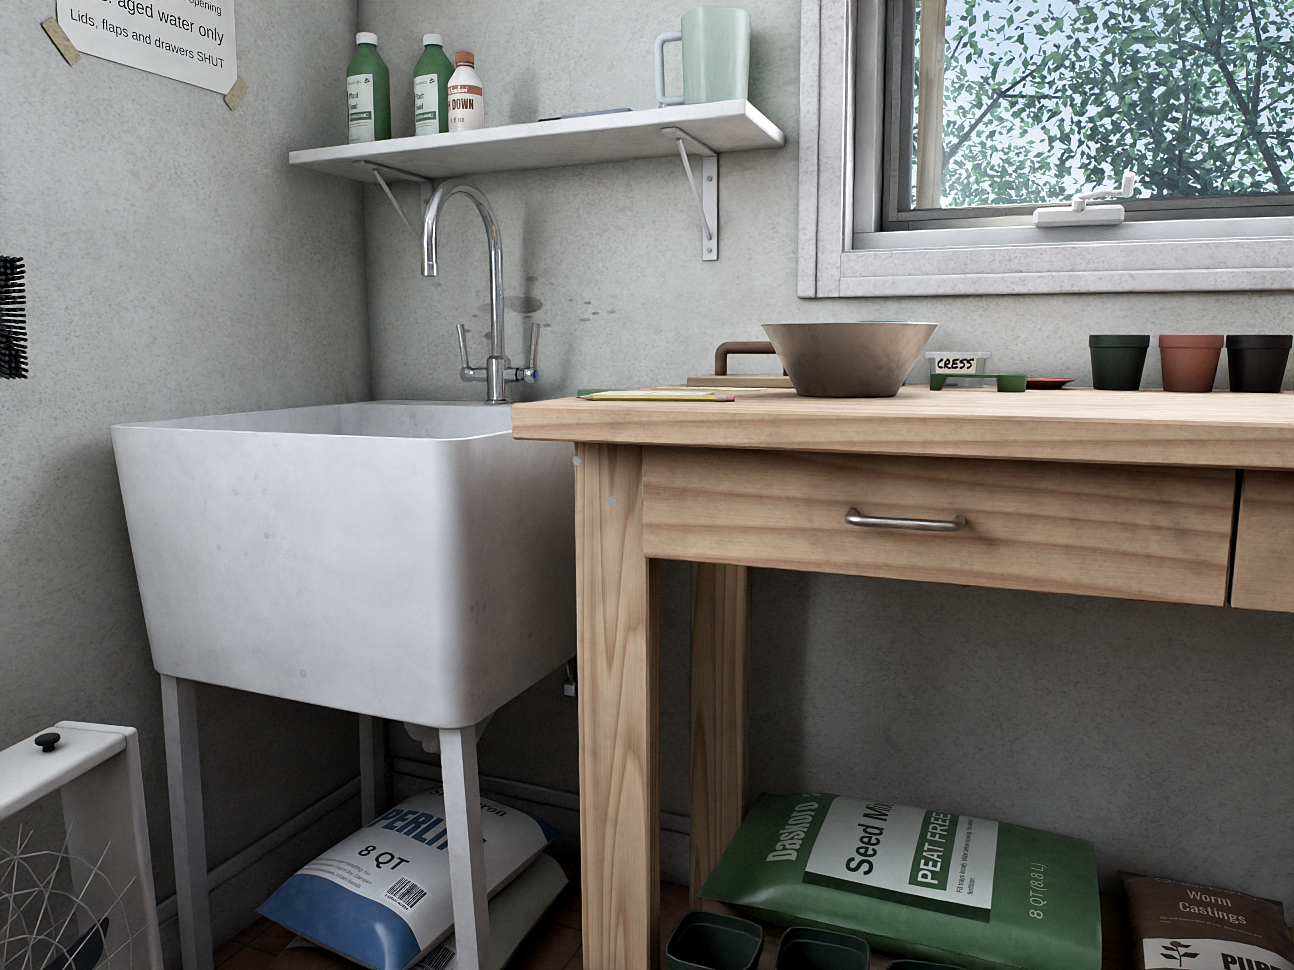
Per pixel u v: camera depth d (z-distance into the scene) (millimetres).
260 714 1529
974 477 814
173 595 1178
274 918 1288
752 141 1355
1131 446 708
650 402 934
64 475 1185
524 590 1133
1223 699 1262
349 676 1085
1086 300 1263
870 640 1447
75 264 1183
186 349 1355
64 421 1181
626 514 982
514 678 1133
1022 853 1158
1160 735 1300
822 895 1117
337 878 1299
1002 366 1317
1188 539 754
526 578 1134
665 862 1630
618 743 1024
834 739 1492
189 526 1141
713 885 1189
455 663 1028
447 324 1670
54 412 1168
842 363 973
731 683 1380
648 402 934
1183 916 1080
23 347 1060
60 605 1188
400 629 1040
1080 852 1168
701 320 1483
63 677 1196
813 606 1476
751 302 1447
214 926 1433
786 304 1427
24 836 1152
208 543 1134
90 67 1183
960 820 1247
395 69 1641
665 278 1497
